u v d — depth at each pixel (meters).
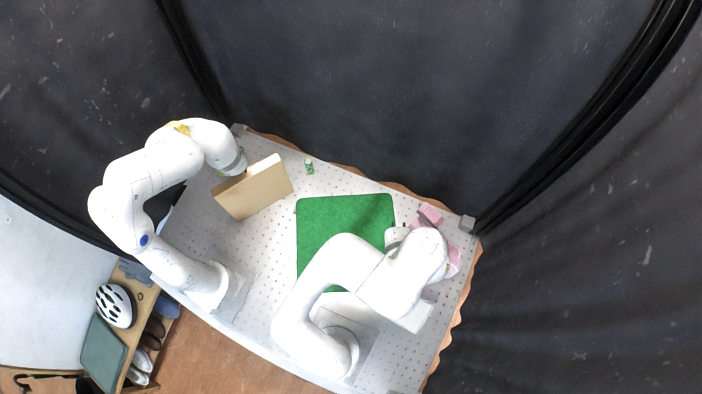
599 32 0.247
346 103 0.680
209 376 1.239
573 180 0.417
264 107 0.874
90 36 0.397
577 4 0.242
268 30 0.561
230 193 0.727
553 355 0.279
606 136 0.324
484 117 0.519
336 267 0.427
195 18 0.605
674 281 0.126
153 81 0.642
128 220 0.353
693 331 0.070
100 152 0.552
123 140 0.622
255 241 0.851
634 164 0.244
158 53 0.609
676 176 0.158
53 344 0.656
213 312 0.692
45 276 0.655
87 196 0.544
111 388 0.763
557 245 0.404
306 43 0.540
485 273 0.697
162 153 0.403
